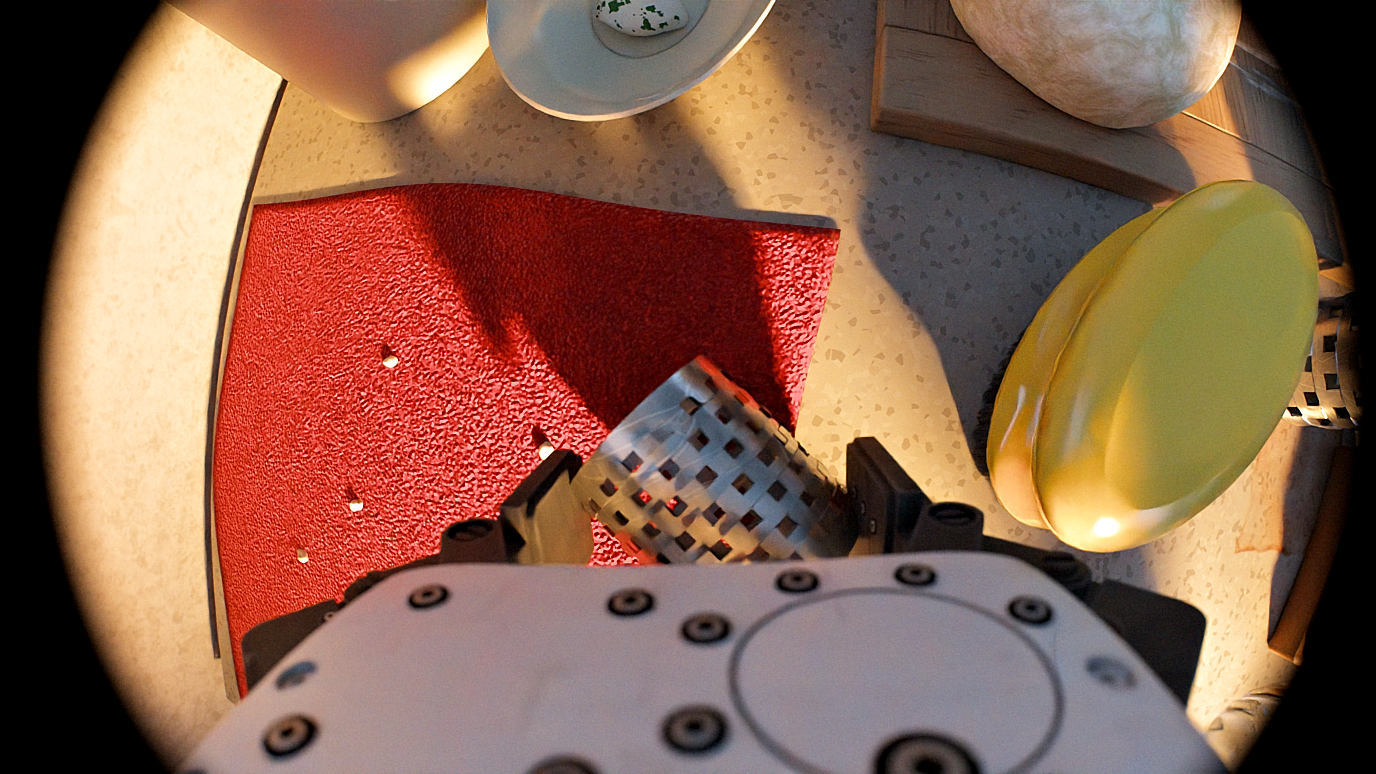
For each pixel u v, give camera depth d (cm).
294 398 18.5
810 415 16.4
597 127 17.4
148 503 17.2
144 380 16.8
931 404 16.0
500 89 17.9
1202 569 14.5
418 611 5.6
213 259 19.8
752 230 16.5
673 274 16.8
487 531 9.9
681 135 17.1
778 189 16.7
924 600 5.3
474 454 17.4
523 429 17.2
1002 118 14.2
